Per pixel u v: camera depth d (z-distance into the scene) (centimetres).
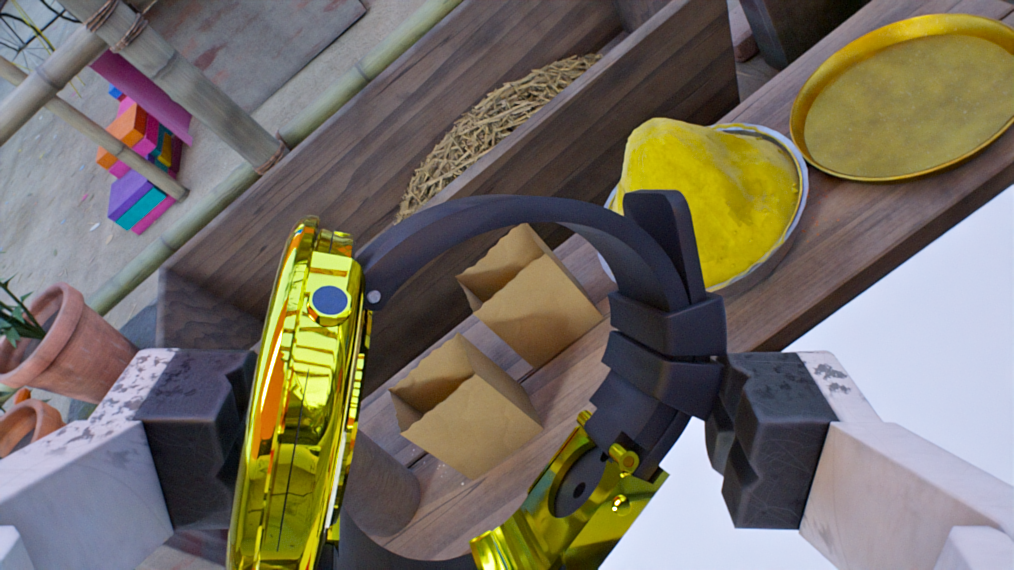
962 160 62.5
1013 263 37.8
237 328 139.7
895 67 72.7
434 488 77.0
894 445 8.2
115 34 135.6
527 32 130.7
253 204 135.3
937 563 7.1
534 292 71.5
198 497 9.1
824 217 68.3
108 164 332.6
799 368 9.5
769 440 8.8
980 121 64.4
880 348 39.2
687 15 93.7
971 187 62.0
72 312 128.1
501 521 70.1
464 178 97.8
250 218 136.5
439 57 129.5
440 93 132.7
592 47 134.6
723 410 10.3
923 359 37.7
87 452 7.9
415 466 80.2
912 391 37.2
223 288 142.1
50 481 7.6
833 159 70.9
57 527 7.8
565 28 131.8
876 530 8.4
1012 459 33.2
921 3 75.6
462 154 117.9
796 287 66.0
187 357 9.6
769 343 65.7
